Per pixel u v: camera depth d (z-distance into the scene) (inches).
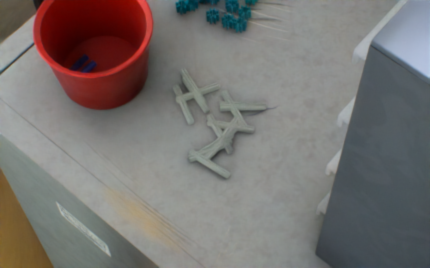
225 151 23.22
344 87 24.09
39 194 26.15
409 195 16.13
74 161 23.12
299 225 22.25
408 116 14.19
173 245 22.03
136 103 23.91
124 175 22.93
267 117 23.68
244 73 24.32
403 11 13.58
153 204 22.55
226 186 22.76
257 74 24.30
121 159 23.14
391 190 16.49
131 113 23.77
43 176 23.74
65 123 23.64
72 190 22.74
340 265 21.20
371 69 13.95
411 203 16.30
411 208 16.45
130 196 22.65
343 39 24.80
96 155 23.20
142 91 24.08
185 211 22.45
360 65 24.40
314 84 24.14
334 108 23.79
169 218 22.37
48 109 23.84
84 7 23.64
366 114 15.09
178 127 23.56
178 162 23.09
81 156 23.19
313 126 23.54
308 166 23.00
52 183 23.57
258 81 24.19
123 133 23.49
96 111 23.80
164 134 23.47
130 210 22.44
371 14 25.18
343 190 17.98
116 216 22.40
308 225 22.25
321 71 24.33
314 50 24.64
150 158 23.14
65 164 23.08
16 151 23.85
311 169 22.96
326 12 25.23
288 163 23.05
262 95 23.99
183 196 22.64
